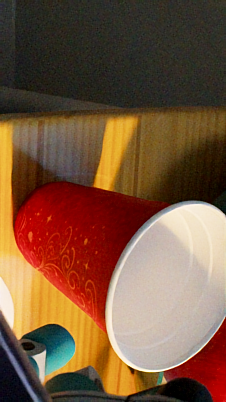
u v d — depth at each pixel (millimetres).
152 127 402
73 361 422
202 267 324
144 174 409
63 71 904
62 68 905
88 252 300
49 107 749
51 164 374
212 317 316
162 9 714
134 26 761
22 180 368
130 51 774
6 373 137
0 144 355
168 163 416
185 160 423
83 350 423
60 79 913
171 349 313
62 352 246
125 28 776
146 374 378
